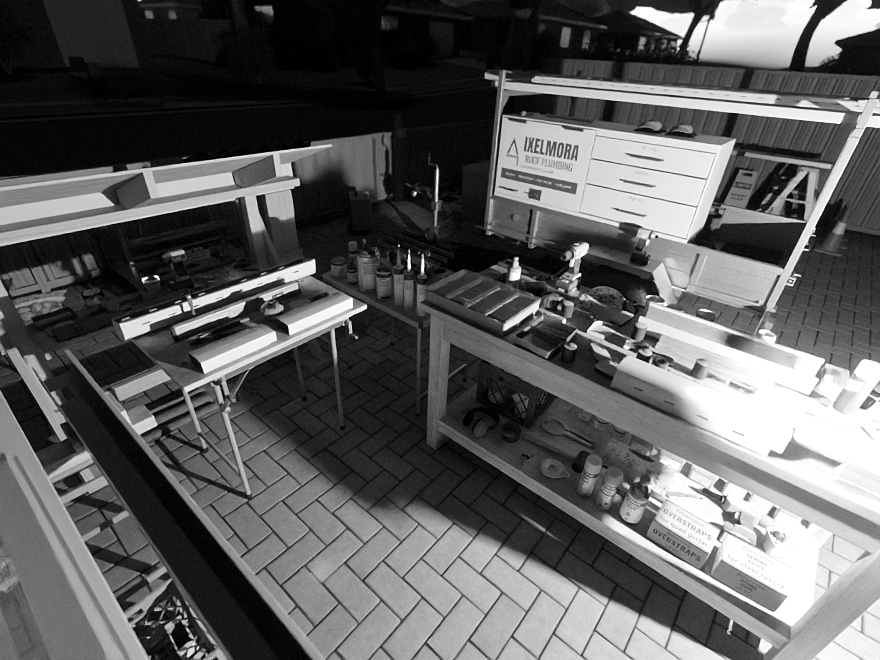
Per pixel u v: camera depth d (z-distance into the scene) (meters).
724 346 1.635
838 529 1.266
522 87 3.284
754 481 1.369
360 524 2.027
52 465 1.322
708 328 1.752
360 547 1.940
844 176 5.898
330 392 2.788
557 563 1.918
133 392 2.529
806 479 1.232
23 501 1.122
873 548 1.227
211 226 3.844
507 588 1.815
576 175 3.182
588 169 3.112
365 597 1.761
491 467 2.341
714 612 1.775
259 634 0.950
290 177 2.864
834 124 5.767
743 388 1.536
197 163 2.039
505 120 3.366
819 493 1.224
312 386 2.829
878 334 3.710
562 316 1.930
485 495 2.192
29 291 3.597
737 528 1.763
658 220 2.948
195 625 1.634
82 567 0.999
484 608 1.746
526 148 3.345
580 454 2.080
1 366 2.857
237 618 0.974
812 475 1.244
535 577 1.858
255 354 1.741
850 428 1.414
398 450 2.412
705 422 1.375
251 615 0.980
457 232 5.341
